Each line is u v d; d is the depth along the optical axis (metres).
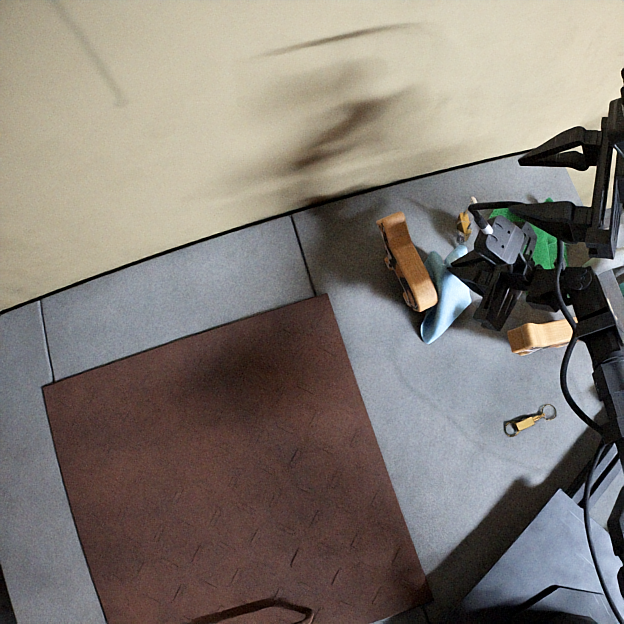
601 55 0.665
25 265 0.662
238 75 0.490
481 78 0.647
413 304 0.775
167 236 0.769
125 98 0.452
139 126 0.502
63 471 0.702
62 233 0.631
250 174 0.691
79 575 0.677
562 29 0.581
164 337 0.770
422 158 0.828
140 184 0.606
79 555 0.684
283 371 0.774
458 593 0.737
